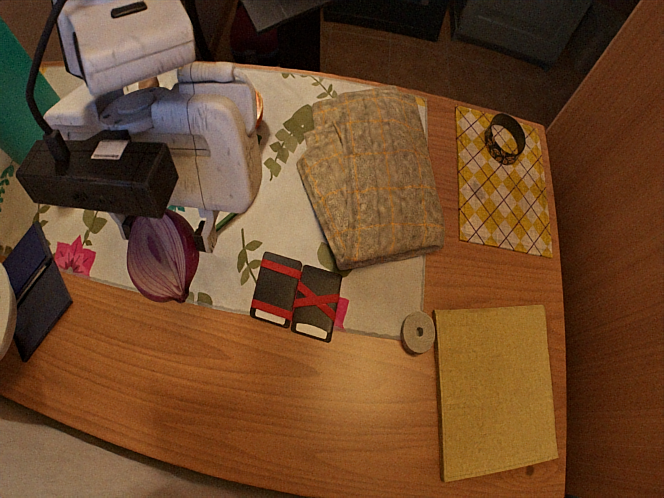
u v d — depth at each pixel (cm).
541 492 38.5
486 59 179.0
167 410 38.7
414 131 49.6
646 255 35.8
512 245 47.5
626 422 35.6
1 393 36.5
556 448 39.3
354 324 43.3
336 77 54.0
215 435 38.5
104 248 43.6
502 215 48.7
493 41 171.6
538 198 50.1
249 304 43.1
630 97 39.4
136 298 42.2
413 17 167.6
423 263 46.1
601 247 45.0
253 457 38.2
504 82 175.3
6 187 45.0
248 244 45.3
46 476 23.3
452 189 49.7
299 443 39.0
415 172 45.7
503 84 174.7
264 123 50.6
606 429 39.0
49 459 27.1
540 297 46.0
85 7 15.5
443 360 41.6
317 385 41.1
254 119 23.4
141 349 40.5
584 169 50.3
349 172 46.2
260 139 49.8
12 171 45.9
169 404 39.0
